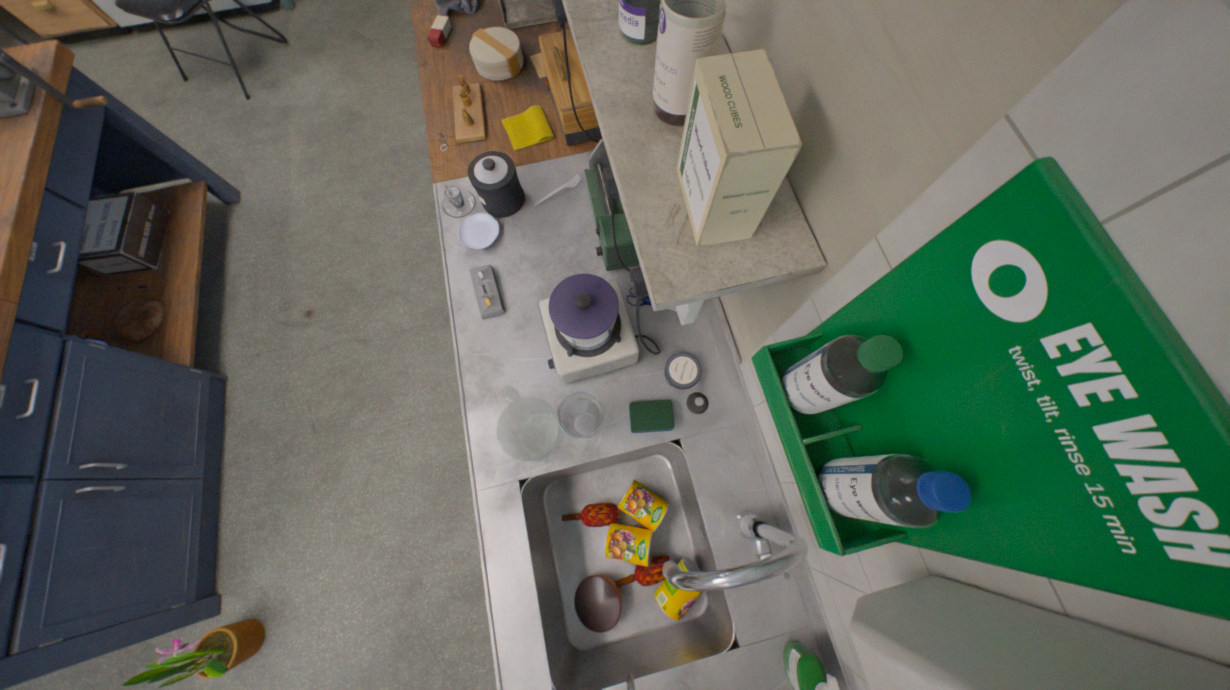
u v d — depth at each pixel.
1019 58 0.273
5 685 1.049
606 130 0.590
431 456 1.797
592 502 1.071
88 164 1.524
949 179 0.328
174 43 2.580
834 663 0.753
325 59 2.533
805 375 0.459
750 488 0.908
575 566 1.025
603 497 1.075
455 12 1.378
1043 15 0.255
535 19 1.341
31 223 1.292
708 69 0.413
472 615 1.610
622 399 0.971
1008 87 0.283
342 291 2.045
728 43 0.646
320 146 2.325
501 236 1.109
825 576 0.722
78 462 1.294
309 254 2.110
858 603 0.422
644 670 0.822
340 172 2.269
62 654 1.161
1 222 1.245
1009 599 0.353
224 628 1.482
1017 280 0.282
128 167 1.942
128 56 2.547
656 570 0.976
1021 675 0.259
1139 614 0.269
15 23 2.641
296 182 2.249
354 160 2.294
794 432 0.493
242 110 2.409
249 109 2.411
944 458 0.382
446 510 1.729
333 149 2.318
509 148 1.201
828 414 0.541
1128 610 0.275
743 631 0.824
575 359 0.893
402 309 2.014
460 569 1.660
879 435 0.466
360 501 1.741
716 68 0.413
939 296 0.346
